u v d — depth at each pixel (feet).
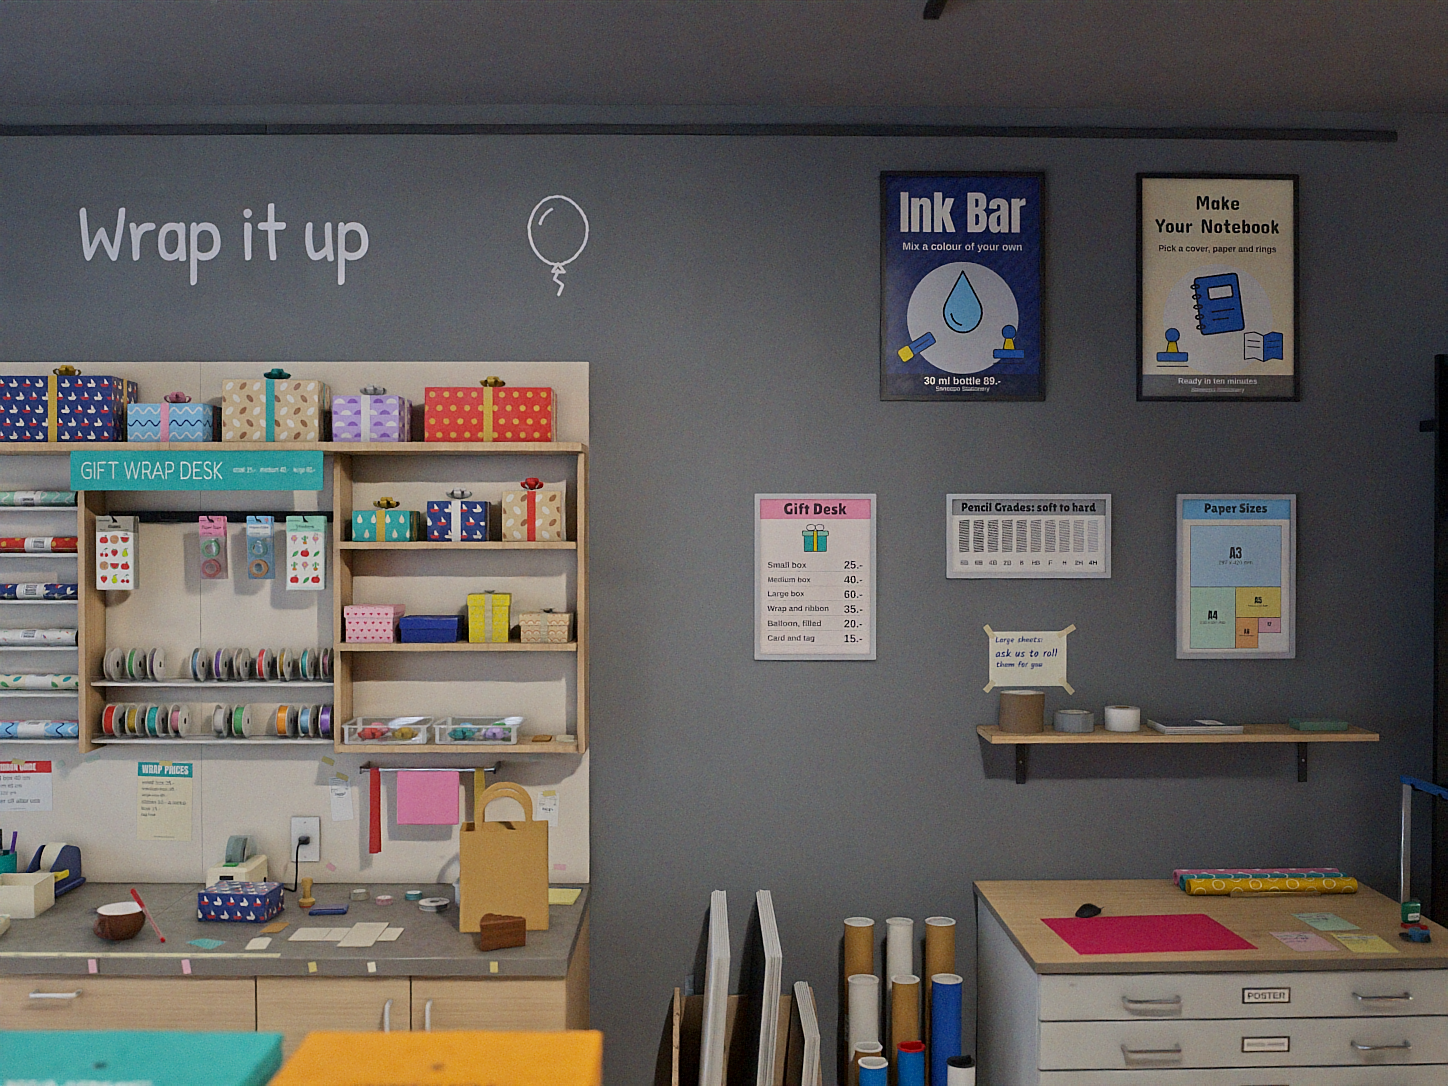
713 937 10.902
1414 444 12.614
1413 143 12.594
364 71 11.536
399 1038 5.591
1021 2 10.007
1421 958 10.190
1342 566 12.612
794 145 12.506
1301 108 12.502
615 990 12.536
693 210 12.496
